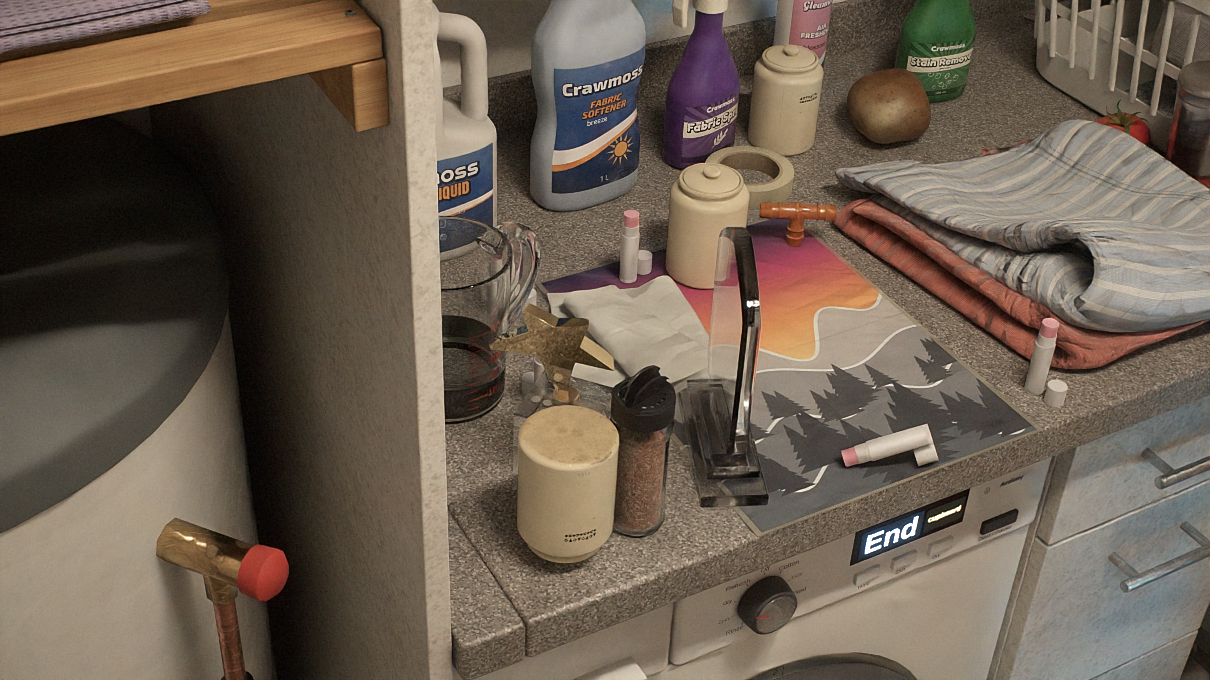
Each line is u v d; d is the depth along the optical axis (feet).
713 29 4.947
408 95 2.686
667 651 4.179
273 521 4.698
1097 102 5.552
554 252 4.767
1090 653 5.320
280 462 4.382
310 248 3.487
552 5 4.626
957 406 4.234
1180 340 4.522
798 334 4.469
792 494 3.930
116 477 3.209
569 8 4.580
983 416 4.204
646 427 3.561
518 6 5.141
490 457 4.008
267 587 3.338
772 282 4.672
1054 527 4.727
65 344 3.142
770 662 4.490
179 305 3.370
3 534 3.029
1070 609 5.071
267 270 3.905
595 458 3.490
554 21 4.604
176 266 3.445
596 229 4.877
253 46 2.592
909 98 5.202
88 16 2.566
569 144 4.797
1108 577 5.077
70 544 3.170
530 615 3.579
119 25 2.557
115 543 3.281
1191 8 5.009
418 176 2.789
